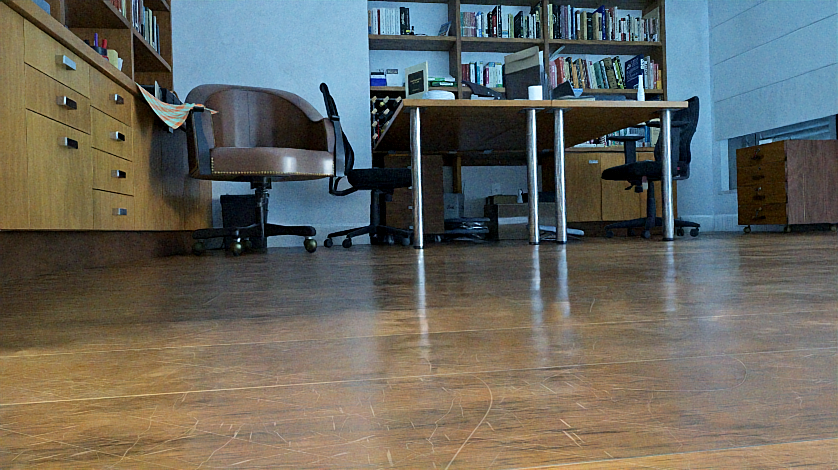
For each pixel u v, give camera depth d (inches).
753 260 57.64
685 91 211.68
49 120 64.34
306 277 51.91
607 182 187.98
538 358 17.95
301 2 162.66
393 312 28.68
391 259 78.47
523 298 32.75
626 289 35.75
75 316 30.44
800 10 171.12
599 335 21.35
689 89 211.93
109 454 11.02
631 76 203.09
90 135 75.96
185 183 127.73
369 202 165.45
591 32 194.42
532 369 16.60
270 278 51.91
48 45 64.60
